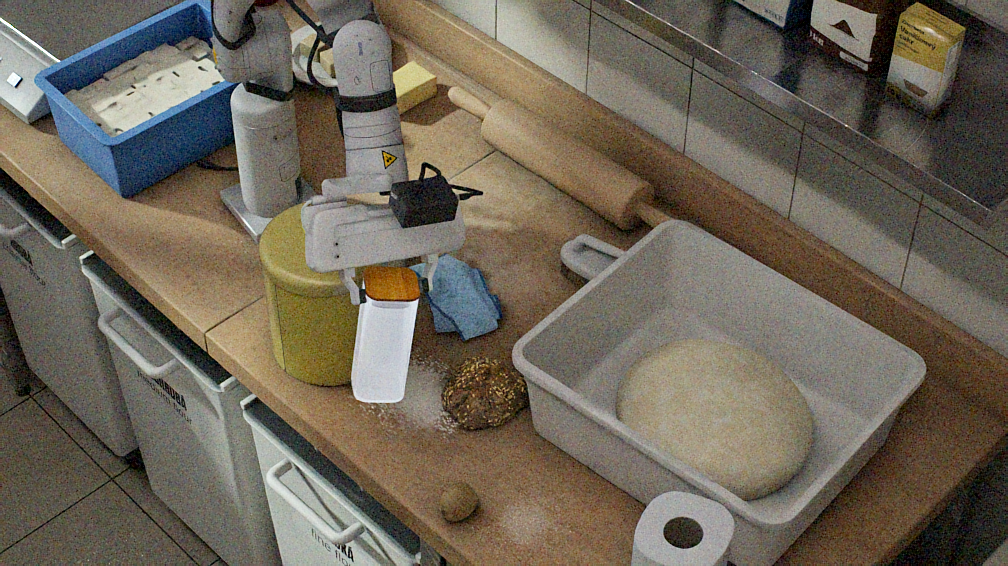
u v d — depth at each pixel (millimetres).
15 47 2662
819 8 1856
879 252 2250
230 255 2400
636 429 2082
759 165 2347
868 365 2118
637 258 2204
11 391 3356
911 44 1771
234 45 2187
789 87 1841
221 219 2457
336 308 2114
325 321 2127
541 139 2482
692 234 2231
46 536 3086
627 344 2271
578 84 2565
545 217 2468
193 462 2730
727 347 2147
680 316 2313
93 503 3148
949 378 2218
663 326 2300
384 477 2104
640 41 2403
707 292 2262
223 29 2175
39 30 2663
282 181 2392
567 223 2458
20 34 2658
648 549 1743
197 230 2439
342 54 1914
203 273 2372
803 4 1909
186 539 3091
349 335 2156
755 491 2052
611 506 2074
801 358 2196
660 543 1749
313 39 2730
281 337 2184
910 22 1756
